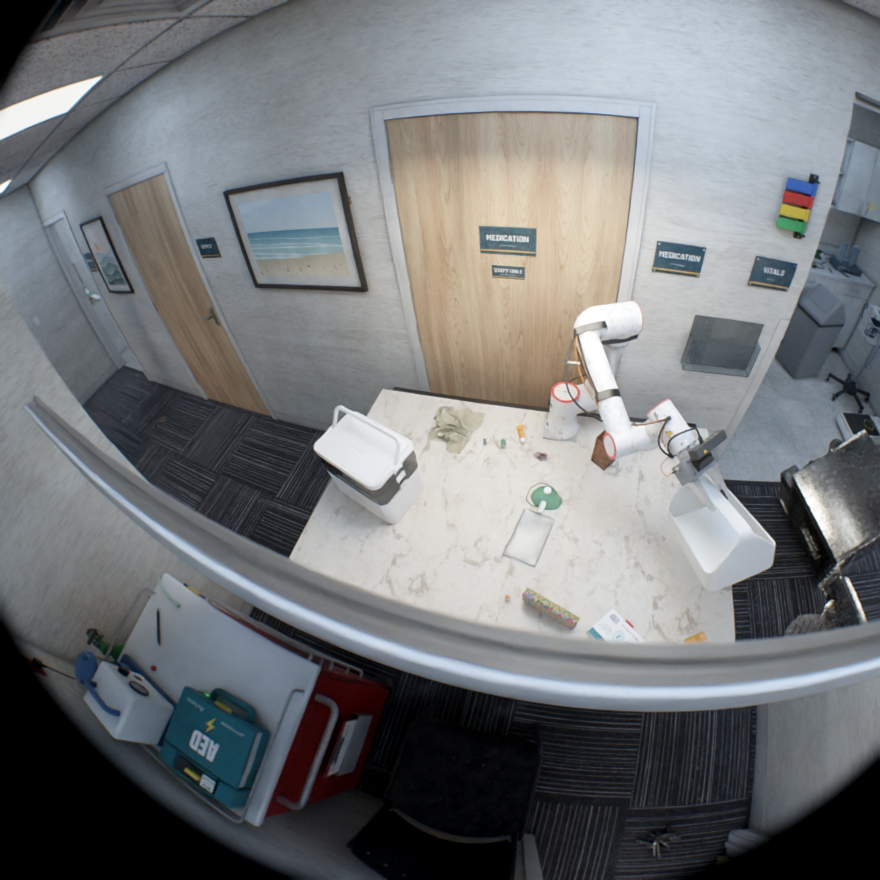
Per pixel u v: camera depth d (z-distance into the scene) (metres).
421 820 0.615
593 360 1.117
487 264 1.544
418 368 2.004
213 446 2.554
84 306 2.835
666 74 0.939
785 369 2.968
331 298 1.849
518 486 1.411
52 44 0.350
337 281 1.756
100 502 0.852
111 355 3.283
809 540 1.617
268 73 1.151
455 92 1.131
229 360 2.473
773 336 1.406
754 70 0.835
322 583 0.216
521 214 1.376
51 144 1.229
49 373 0.683
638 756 1.031
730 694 0.142
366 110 1.220
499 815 0.641
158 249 1.928
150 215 1.756
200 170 1.497
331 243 1.622
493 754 0.828
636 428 1.021
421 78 1.115
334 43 1.057
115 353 3.334
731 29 0.776
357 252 1.617
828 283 2.677
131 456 2.403
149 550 1.042
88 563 0.748
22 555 0.492
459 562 1.177
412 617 0.202
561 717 1.239
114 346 3.320
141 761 0.356
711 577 0.716
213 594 1.356
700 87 0.932
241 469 2.395
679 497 1.003
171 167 1.507
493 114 1.159
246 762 0.448
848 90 0.737
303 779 0.584
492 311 1.686
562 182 1.264
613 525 1.251
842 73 0.711
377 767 1.035
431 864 0.407
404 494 1.286
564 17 0.900
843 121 0.811
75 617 0.623
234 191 1.521
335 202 1.485
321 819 0.564
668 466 1.426
